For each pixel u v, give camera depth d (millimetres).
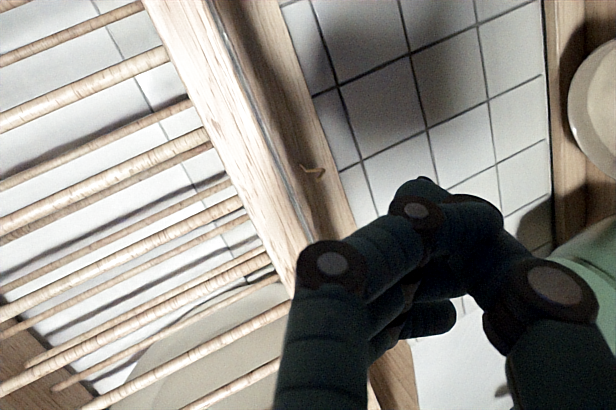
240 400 370
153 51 187
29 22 346
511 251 108
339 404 63
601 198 597
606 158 480
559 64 507
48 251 426
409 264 100
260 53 388
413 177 528
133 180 371
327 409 62
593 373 78
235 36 375
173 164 378
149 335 506
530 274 100
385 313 112
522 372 87
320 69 433
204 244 482
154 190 438
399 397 515
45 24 350
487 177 568
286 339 78
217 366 422
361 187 508
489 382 796
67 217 419
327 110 454
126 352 440
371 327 108
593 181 597
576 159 584
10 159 382
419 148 514
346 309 79
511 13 481
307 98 420
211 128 202
